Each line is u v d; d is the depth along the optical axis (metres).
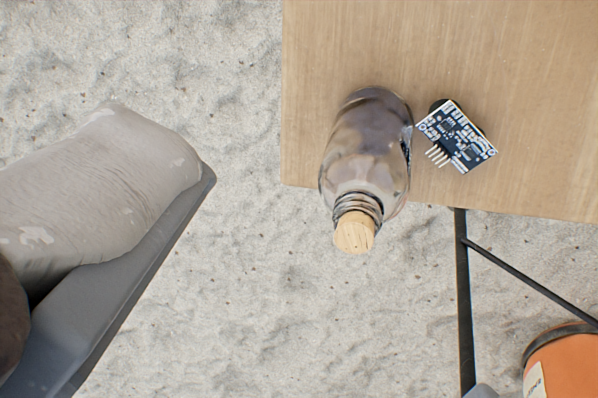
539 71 0.293
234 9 1.078
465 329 0.908
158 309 1.517
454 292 1.328
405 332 1.414
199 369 1.611
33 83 1.232
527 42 0.287
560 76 0.293
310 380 1.559
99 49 1.166
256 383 1.601
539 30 0.283
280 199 1.277
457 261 1.042
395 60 0.302
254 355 1.545
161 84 1.182
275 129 1.191
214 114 1.197
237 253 1.376
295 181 0.350
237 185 1.277
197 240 1.376
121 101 1.218
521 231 1.217
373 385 1.528
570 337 1.276
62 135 1.287
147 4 1.101
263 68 1.128
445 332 1.393
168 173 0.053
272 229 1.323
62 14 1.141
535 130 0.309
